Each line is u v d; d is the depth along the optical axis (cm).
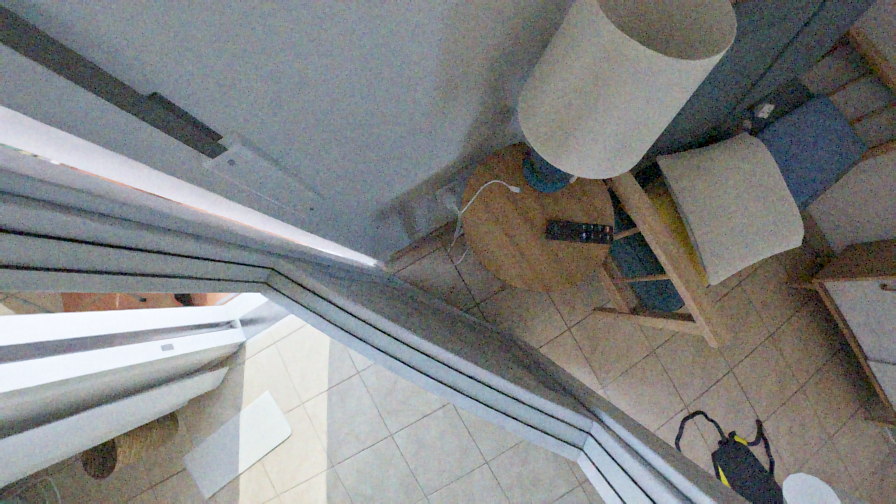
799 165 77.1
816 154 78.0
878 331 85.8
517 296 114.2
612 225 57.4
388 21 24.8
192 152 25.3
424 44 29.5
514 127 62.7
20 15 11.3
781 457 100.5
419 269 116.4
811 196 78.8
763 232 53.7
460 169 69.3
